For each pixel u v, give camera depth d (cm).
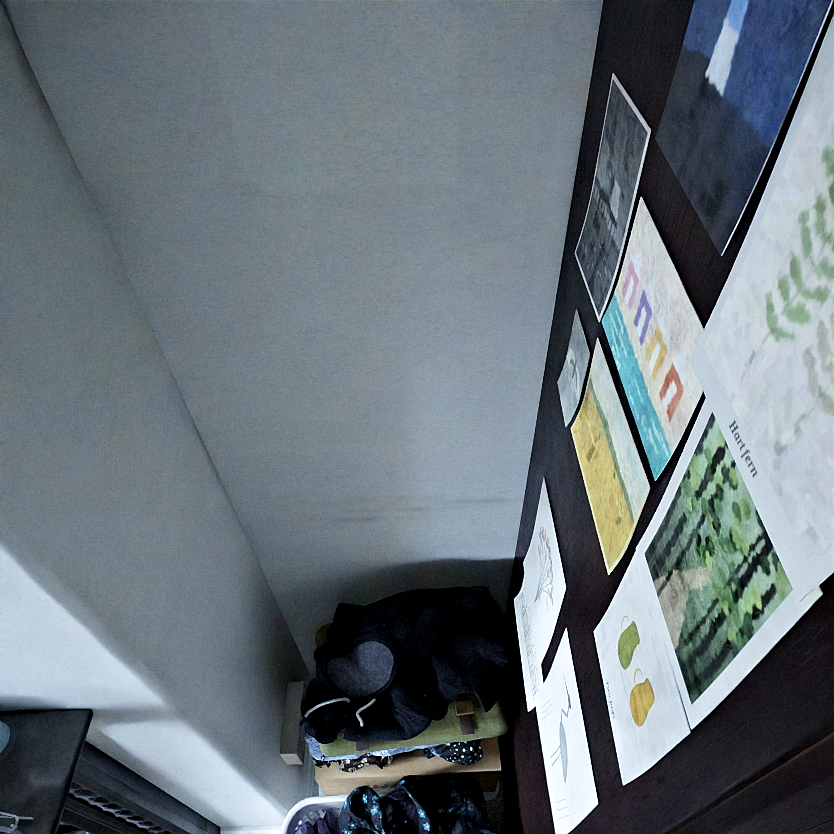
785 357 24.3
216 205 62.1
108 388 63.2
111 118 55.7
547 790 84.9
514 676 116.0
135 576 67.4
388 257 67.0
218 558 93.8
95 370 60.8
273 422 86.6
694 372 33.0
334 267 67.8
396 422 87.0
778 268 24.8
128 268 67.4
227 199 61.7
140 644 67.9
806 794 24.4
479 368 79.6
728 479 29.7
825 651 23.2
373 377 80.4
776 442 24.8
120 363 65.9
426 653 103.4
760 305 26.1
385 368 79.3
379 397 83.2
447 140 57.7
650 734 42.0
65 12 49.5
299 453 91.8
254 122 56.2
